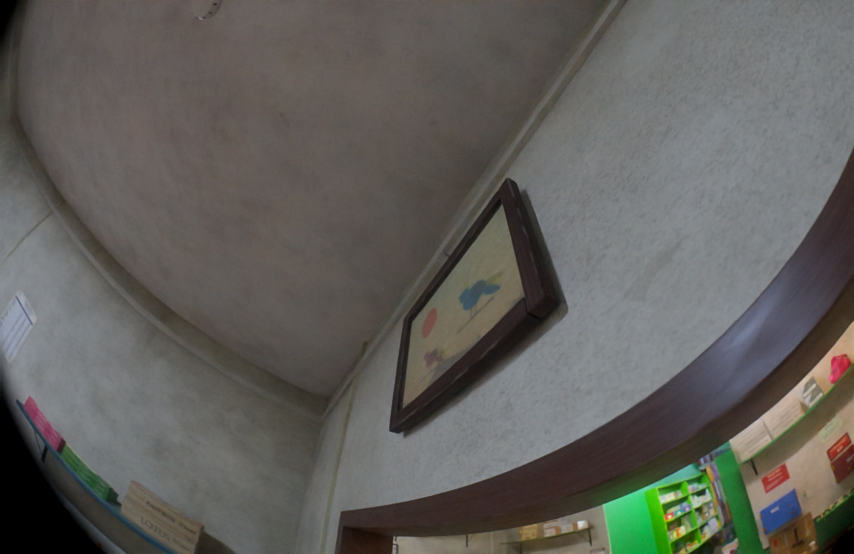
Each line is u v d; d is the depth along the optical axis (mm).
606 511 2082
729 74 183
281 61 594
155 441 549
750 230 134
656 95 273
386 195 760
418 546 2243
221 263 875
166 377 794
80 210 767
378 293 910
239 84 609
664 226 205
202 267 888
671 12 290
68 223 708
